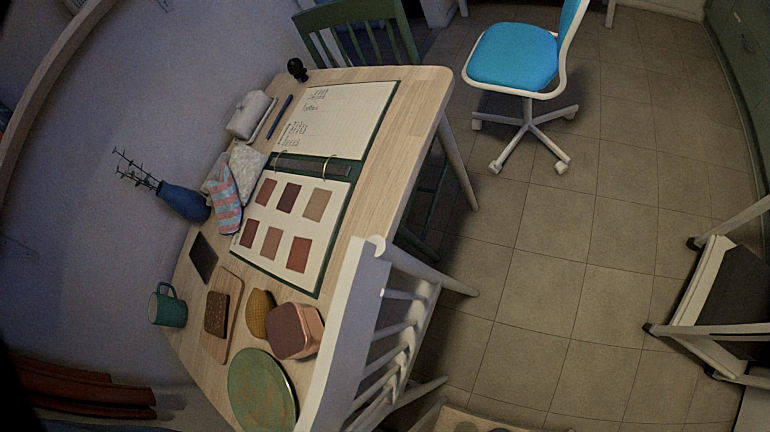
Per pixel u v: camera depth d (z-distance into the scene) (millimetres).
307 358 352
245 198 494
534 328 942
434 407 753
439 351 968
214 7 485
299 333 314
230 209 472
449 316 1026
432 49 1794
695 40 1422
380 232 429
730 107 1143
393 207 444
